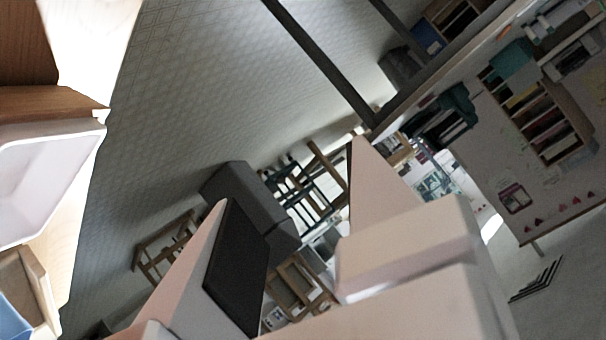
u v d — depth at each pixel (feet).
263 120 10.803
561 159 11.455
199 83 6.790
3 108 0.650
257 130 11.165
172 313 0.272
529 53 6.084
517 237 14.837
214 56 6.368
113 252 10.822
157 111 6.564
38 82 0.796
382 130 5.439
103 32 0.827
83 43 0.808
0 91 0.687
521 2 3.877
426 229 0.201
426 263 0.192
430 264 0.191
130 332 0.249
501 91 12.038
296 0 6.528
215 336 0.304
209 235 0.343
